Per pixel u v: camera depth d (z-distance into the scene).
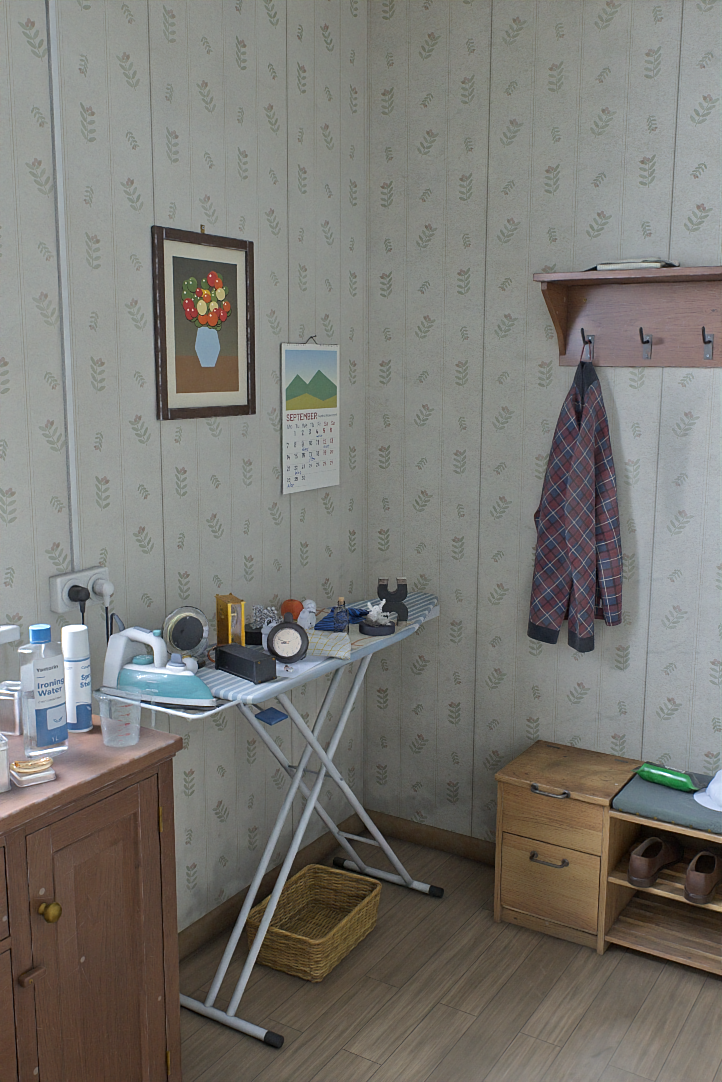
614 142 2.752
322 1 2.881
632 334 2.784
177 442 2.551
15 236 2.084
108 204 2.286
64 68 2.148
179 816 2.696
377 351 3.225
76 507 2.278
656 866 2.704
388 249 3.152
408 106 3.048
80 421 2.278
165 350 2.457
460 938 2.848
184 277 2.501
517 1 2.833
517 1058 2.358
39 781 1.743
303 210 2.900
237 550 2.796
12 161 2.061
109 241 2.299
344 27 2.983
